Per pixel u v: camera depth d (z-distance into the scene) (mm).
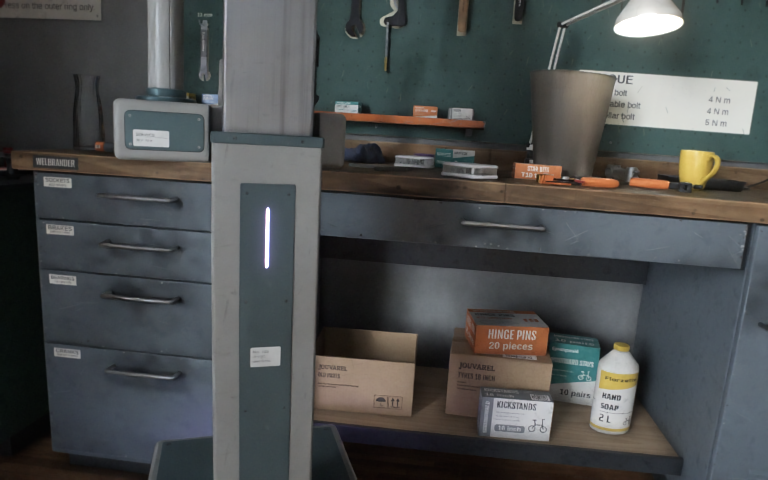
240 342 853
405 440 1561
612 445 1567
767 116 1806
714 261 1252
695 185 1465
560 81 1511
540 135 1585
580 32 1811
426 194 1264
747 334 1274
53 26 1990
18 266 1563
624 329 2011
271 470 914
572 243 1274
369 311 2086
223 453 884
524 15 1817
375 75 1898
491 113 1887
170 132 831
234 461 893
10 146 2093
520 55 1842
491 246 1292
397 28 1861
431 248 1948
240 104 799
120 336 1425
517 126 1887
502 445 1537
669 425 1612
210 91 1959
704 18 1768
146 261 1378
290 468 926
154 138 825
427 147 1923
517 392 1596
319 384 1657
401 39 1867
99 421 1479
